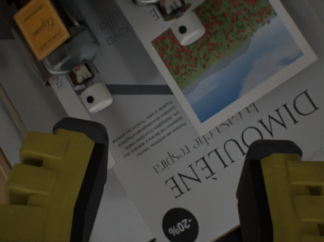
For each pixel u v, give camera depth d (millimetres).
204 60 473
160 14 436
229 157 521
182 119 531
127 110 548
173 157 539
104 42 547
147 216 556
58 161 164
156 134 542
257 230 161
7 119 664
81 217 155
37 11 463
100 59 551
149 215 555
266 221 159
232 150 519
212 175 528
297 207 160
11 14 510
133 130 549
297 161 170
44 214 152
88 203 159
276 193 163
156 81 535
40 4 461
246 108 509
